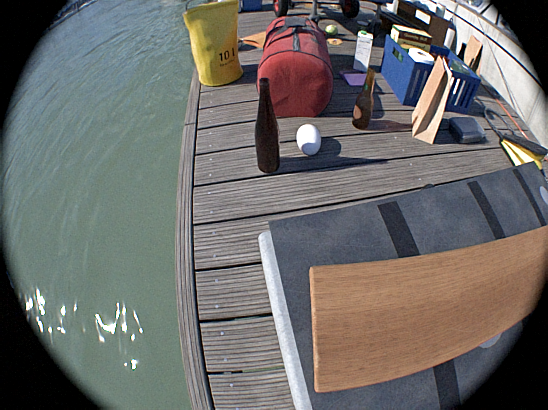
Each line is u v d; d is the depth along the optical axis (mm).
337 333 284
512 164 776
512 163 775
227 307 523
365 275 330
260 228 642
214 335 483
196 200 693
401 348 262
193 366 434
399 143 822
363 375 246
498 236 365
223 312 516
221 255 598
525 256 311
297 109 869
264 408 381
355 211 413
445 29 1254
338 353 268
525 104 1141
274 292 353
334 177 735
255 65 1149
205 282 557
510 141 781
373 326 286
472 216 397
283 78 775
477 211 403
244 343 474
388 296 309
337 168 755
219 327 494
